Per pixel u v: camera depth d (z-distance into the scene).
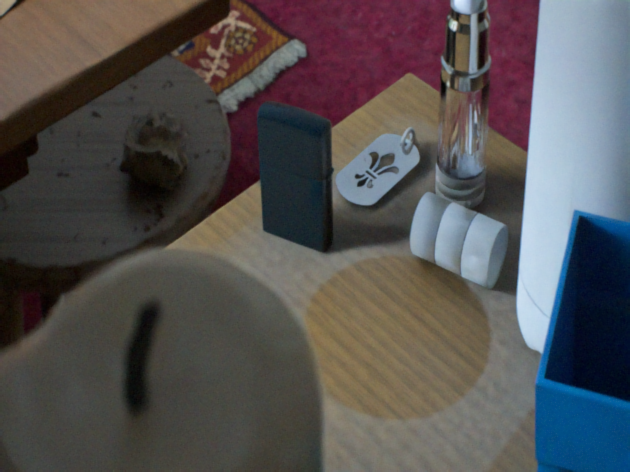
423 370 0.536
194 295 0.131
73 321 0.134
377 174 0.624
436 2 2.268
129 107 1.247
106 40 0.704
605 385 0.453
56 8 0.729
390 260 0.585
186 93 1.260
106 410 0.123
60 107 0.681
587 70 0.445
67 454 0.117
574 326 0.446
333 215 0.608
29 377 0.125
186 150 1.164
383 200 0.615
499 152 0.638
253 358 0.124
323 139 0.556
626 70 0.438
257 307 0.129
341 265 0.583
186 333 0.128
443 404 0.522
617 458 0.379
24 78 0.680
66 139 1.213
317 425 0.121
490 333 0.550
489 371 0.534
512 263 0.580
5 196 1.156
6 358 0.130
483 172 0.601
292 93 2.087
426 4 2.264
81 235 1.114
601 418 0.373
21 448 0.117
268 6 2.277
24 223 1.128
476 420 0.516
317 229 0.581
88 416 0.122
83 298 0.136
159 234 1.114
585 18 0.437
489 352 0.542
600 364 0.449
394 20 2.231
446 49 0.572
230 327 0.127
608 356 0.446
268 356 0.124
